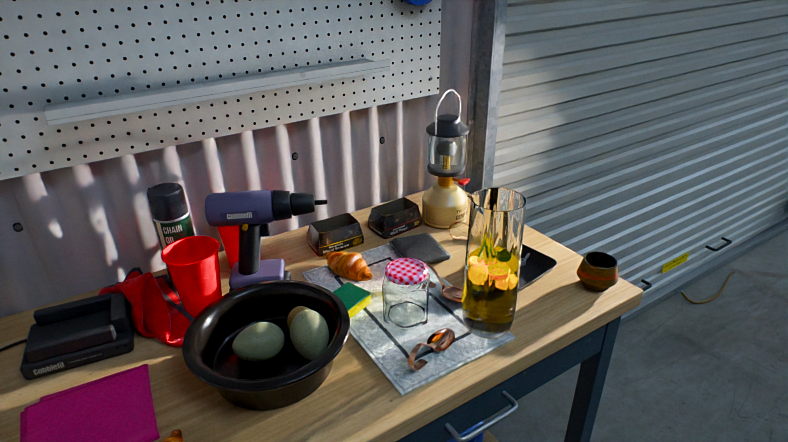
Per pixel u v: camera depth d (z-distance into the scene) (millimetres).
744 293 2413
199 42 916
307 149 1150
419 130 1299
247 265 909
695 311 2305
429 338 851
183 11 882
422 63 1189
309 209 875
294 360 801
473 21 1246
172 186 947
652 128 1801
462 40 1272
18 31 773
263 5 949
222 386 681
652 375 1977
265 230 894
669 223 2183
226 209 845
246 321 871
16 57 785
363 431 707
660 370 1999
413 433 768
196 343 758
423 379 784
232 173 1090
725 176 2276
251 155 1087
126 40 854
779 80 2179
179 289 875
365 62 1068
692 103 1871
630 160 1800
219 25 922
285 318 890
